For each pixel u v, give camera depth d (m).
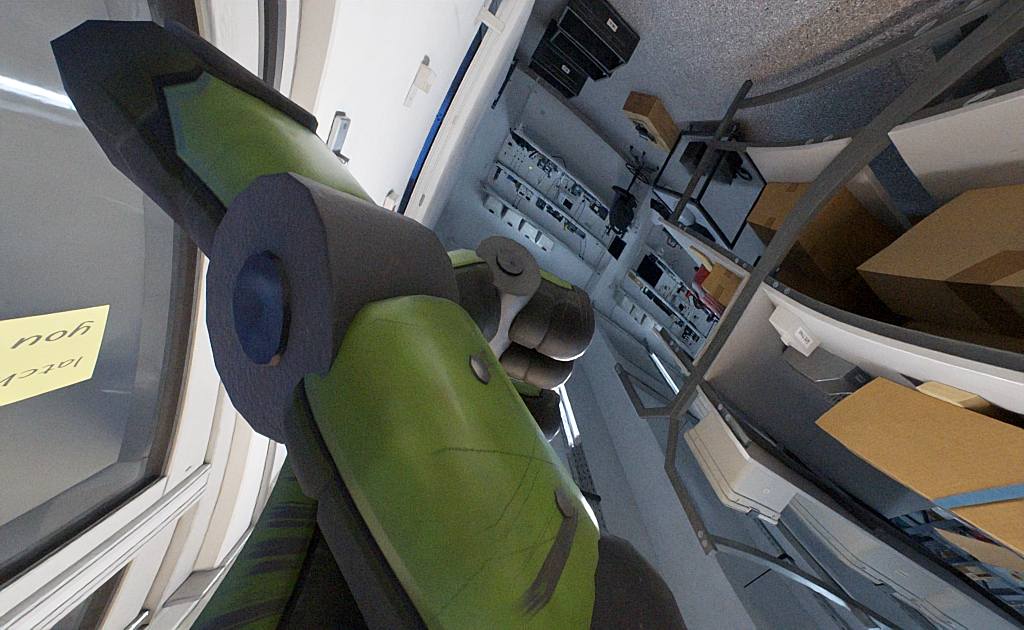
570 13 2.184
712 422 1.294
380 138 0.636
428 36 0.598
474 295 0.054
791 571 1.242
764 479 1.113
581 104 4.638
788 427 1.593
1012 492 0.763
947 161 0.996
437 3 0.551
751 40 1.427
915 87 0.998
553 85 3.176
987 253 0.975
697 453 1.283
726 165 2.069
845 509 1.496
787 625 3.400
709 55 1.665
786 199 1.365
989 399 0.799
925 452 0.825
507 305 0.059
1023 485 0.760
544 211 5.707
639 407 1.624
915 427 0.843
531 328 0.063
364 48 0.375
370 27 0.366
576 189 5.146
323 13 0.298
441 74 0.901
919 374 0.843
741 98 1.632
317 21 0.300
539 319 0.062
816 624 3.884
